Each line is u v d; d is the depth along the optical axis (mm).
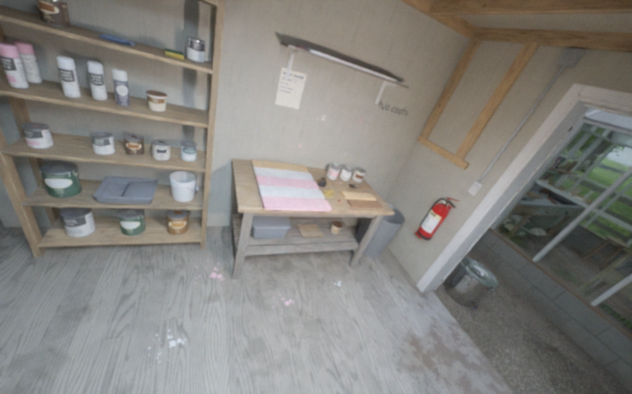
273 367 1550
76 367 1281
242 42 1649
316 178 2251
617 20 1276
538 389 1975
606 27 1384
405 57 2108
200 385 1368
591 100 1488
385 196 3090
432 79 2329
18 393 1148
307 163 2395
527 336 2439
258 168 2005
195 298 1775
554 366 2220
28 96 1211
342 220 2794
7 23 1260
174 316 1631
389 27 1919
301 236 2336
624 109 1368
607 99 1429
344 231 2621
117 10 1366
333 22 1766
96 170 1795
